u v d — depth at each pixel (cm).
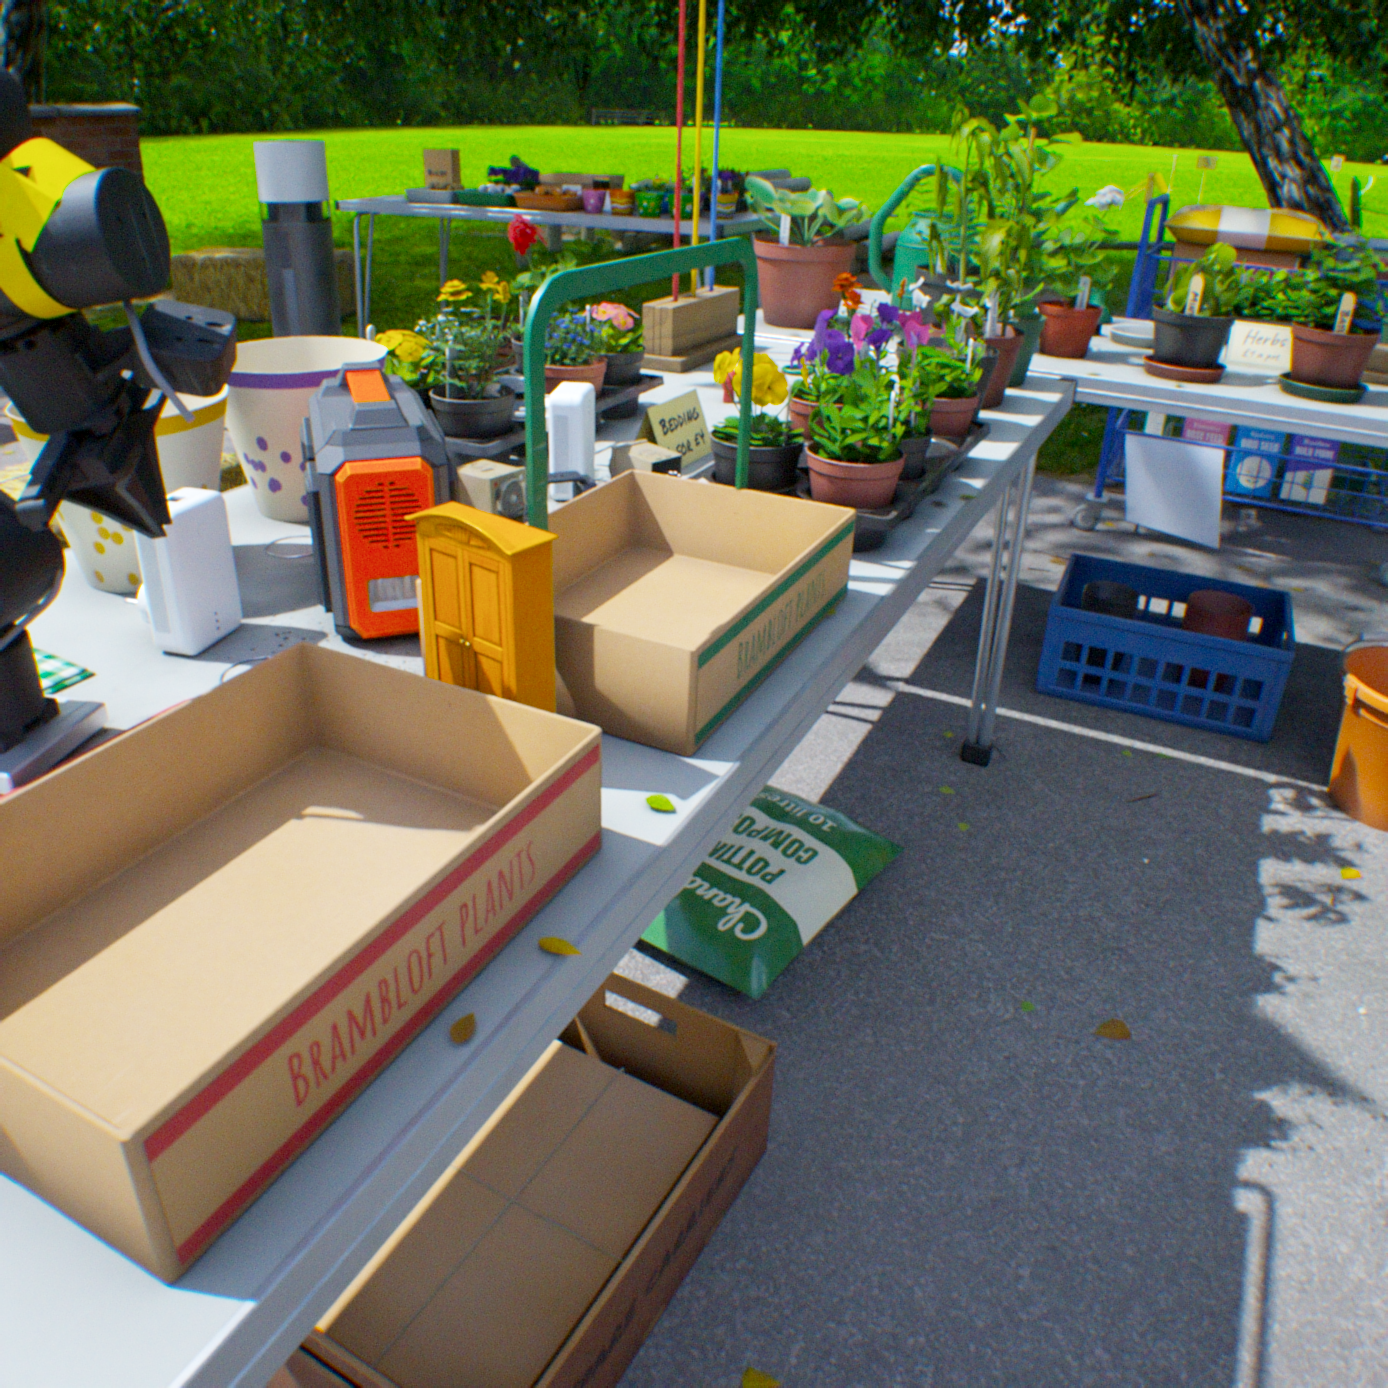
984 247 131.0
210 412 87.4
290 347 111.7
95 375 57.9
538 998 51.2
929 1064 139.0
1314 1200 120.7
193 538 78.0
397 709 64.2
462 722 62.2
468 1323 99.5
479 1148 117.1
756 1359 104.5
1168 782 199.7
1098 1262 114.1
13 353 55.2
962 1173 124.3
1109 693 227.8
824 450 102.1
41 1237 38.8
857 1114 131.7
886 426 103.3
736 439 109.6
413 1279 103.2
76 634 83.6
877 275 233.4
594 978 56.5
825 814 170.7
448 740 63.3
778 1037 142.7
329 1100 43.3
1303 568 299.7
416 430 78.2
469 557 63.1
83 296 52.8
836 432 98.5
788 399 104.4
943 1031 144.1
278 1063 39.9
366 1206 41.9
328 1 534.8
